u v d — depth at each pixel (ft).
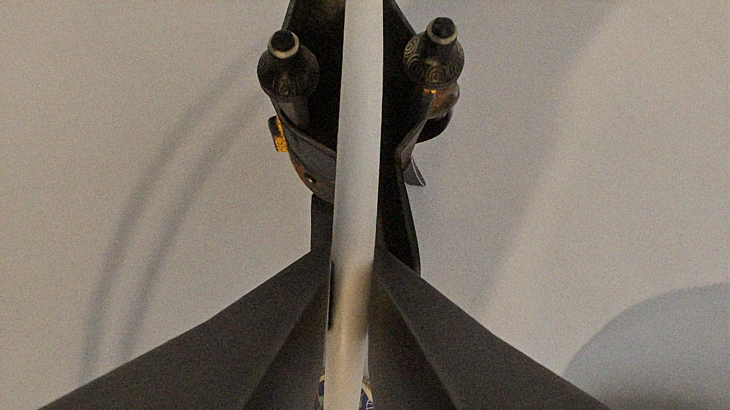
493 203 1.005
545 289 0.972
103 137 0.991
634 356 0.953
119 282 0.932
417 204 0.996
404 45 0.569
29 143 0.981
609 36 1.104
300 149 0.533
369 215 0.278
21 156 0.974
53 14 1.044
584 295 0.973
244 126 1.012
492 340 0.199
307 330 0.230
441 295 0.242
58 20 1.041
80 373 0.894
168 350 0.175
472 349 0.191
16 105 0.996
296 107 0.473
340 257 0.280
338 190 0.279
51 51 1.025
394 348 0.229
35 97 1.002
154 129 1.001
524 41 1.090
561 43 1.093
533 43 1.090
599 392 0.934
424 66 0.425
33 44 1.027
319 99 0.724
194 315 0.926
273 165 0.997
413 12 1.091
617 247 0.998
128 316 0.919
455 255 0.977
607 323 0.964
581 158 1.036
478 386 0.166
